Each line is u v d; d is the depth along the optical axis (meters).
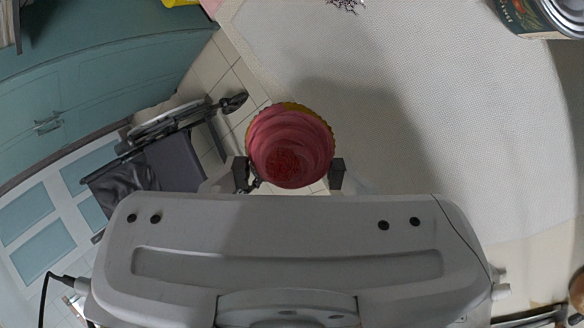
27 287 1.048
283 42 0.264
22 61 0.400
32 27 0.419
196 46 1.182
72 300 1.429
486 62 0.164
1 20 0.211
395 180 0.278
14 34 0.287
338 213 0.114
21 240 1.156
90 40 0.622
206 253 0.095
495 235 0.231
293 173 0.128
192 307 0.075
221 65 1.330
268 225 0.108
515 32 0.127
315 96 0.280
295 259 0.097
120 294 0.074
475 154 0.211
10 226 1.099
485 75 0.171
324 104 0.279
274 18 0.252
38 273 1.192
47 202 1.476
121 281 0.078
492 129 0.189
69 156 1.761
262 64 0.294
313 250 0.098
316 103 0.284
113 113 1.178
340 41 0.231
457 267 0.086
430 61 0.195
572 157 0.140
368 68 0.232
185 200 0.117
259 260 0.096
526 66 0.141
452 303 0.067
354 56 0.233
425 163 0.248
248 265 0.094
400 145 0.254
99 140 2.053
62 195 1.614
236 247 0.098
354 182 0.148
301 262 0.096
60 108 0.732
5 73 0.346
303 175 0.139
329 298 0.072
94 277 0.077
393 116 0.243
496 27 0.142
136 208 0.110
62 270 1.389
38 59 0.453
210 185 0.138
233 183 0.158
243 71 1.275
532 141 0.166
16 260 1.052
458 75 0.186
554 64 0.120
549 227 0.181
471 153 0.213
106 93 0.953
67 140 0.982
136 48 0.830
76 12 0.573
